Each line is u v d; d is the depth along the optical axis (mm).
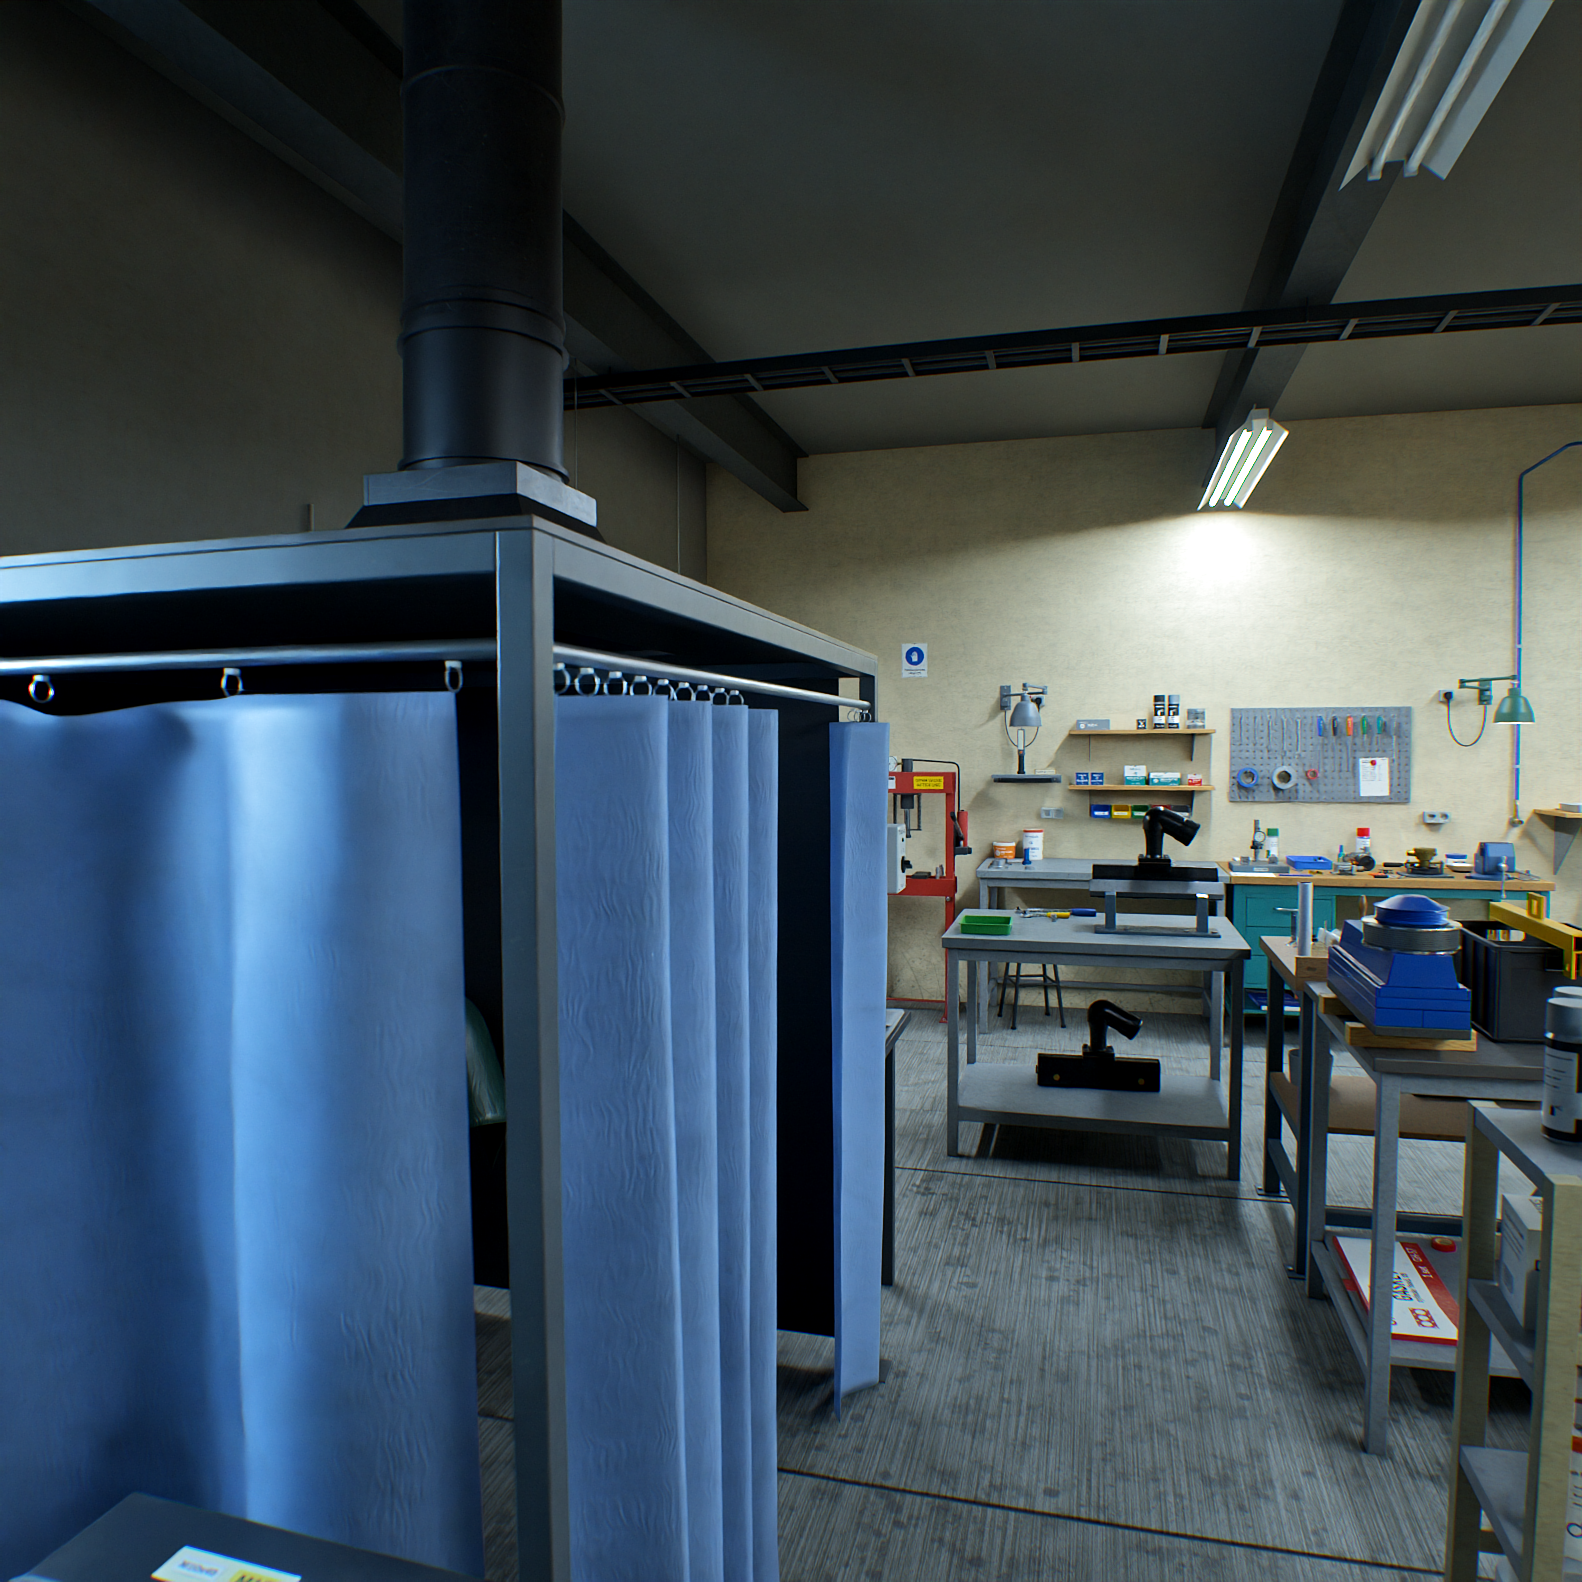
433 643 1068
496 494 2042
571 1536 1213
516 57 2082
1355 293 4330
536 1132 1045
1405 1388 2592
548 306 2153
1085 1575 2015
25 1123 1216
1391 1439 2398
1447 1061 2270
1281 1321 2920
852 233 3844
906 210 3676
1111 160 3347
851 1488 2273
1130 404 5800
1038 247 3952
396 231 3788
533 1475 1061
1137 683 6352
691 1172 1345
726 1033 1485
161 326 2873
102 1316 1253
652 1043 1197
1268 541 6132
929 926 6732
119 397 2750
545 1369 1053
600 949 1192
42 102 2512
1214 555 6212
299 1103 1066
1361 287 4271
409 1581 958
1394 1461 2321
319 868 1045
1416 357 5047
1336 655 6059
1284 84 2936
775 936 1624
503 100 2072
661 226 3782
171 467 2917
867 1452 2393
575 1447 1210
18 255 2468
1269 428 4585
